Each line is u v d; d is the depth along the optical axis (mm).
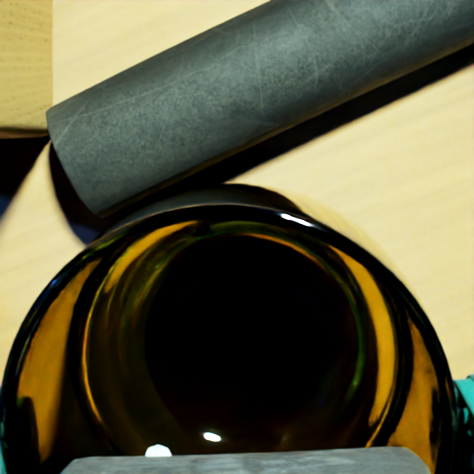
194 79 197
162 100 197
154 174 204
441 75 223
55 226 232
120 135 198
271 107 199
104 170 200
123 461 75
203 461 75
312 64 196
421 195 227
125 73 204
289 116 203
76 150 199
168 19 225
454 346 230
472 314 229
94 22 226
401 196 227
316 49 195
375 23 194
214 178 229
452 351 230
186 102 197
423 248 228
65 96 228
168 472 73
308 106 202
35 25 207
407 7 193
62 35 226
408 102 224
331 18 194
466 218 227
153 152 200
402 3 193
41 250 232
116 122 198
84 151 199
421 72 223
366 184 227
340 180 227
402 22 194
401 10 193
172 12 225
